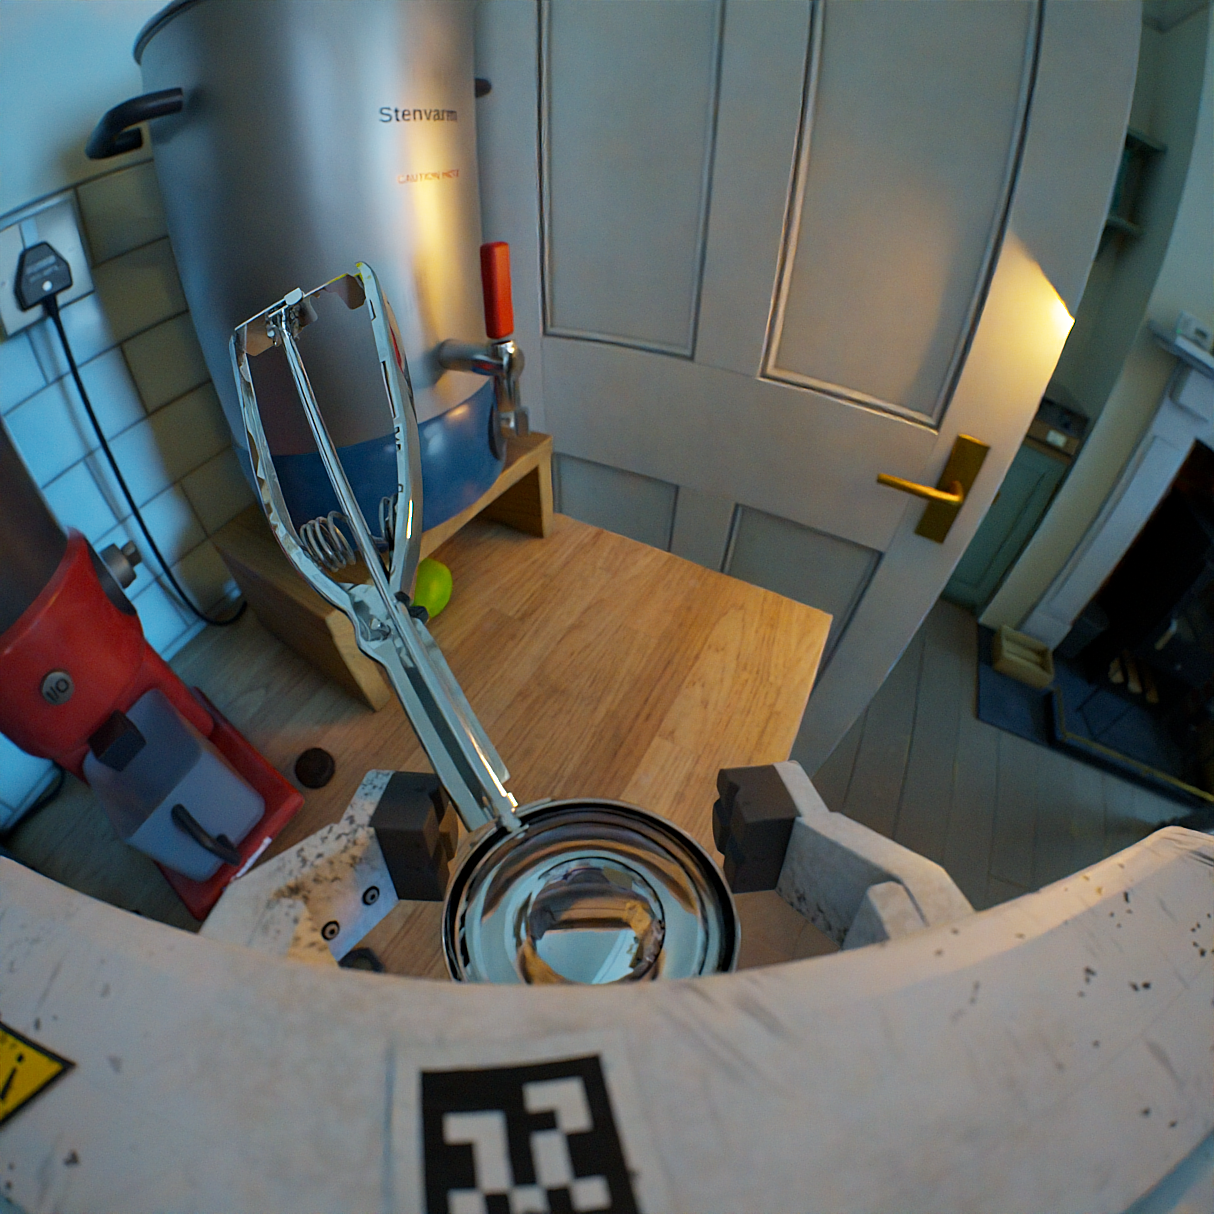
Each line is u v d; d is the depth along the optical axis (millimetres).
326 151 179
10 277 157
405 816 72
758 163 425
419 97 190
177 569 430
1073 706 1456
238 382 107
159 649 431
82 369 265
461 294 302
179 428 380
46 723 184
